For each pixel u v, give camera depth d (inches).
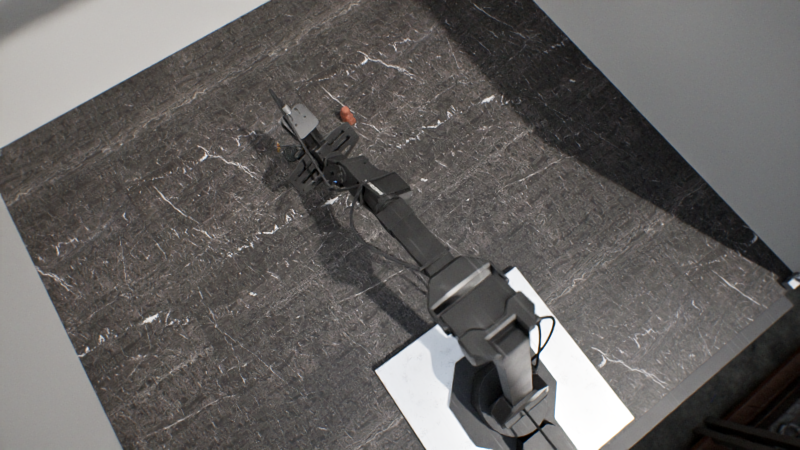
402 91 41.50
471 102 41.18
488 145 39.97
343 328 35.50
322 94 41.40
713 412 65.44
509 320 19.26
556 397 33.46
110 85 41.33
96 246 37.35
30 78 36.25
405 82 41.76
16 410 26.95
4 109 37.08
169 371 34.58
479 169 39.32
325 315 35.78
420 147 39.91
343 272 36.76
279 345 35.13
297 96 41.34
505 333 19.66
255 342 35.20
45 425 28.18
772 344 68.13
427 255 22.45
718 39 30.86
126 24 37.40
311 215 38.12
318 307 35.96
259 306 35.98
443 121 40.63
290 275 36.68
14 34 32.82
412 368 34.03
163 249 37.28
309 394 34.13
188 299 36.13
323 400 34.01
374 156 39.66
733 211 38.26
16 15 31.87
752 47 29.25
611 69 40.84
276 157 39.62
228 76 41.93
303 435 33.33
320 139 28.70
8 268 33.88
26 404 27.86
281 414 33.73
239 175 39.14
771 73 29.18
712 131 35.53
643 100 39.74
